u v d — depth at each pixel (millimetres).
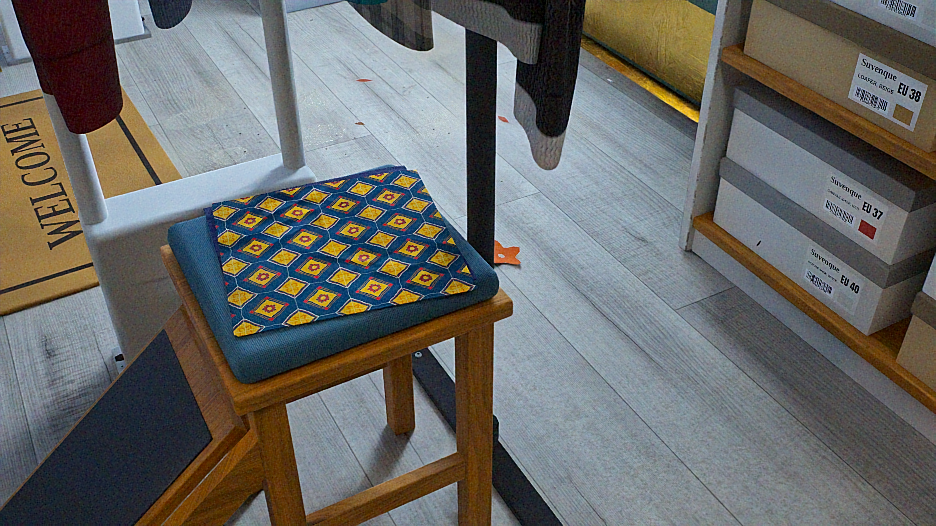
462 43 2196
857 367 1284
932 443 1206
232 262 866
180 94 1999
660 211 1633
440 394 1266
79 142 1095
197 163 1773
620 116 1908
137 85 2035
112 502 873
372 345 822
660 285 1469
